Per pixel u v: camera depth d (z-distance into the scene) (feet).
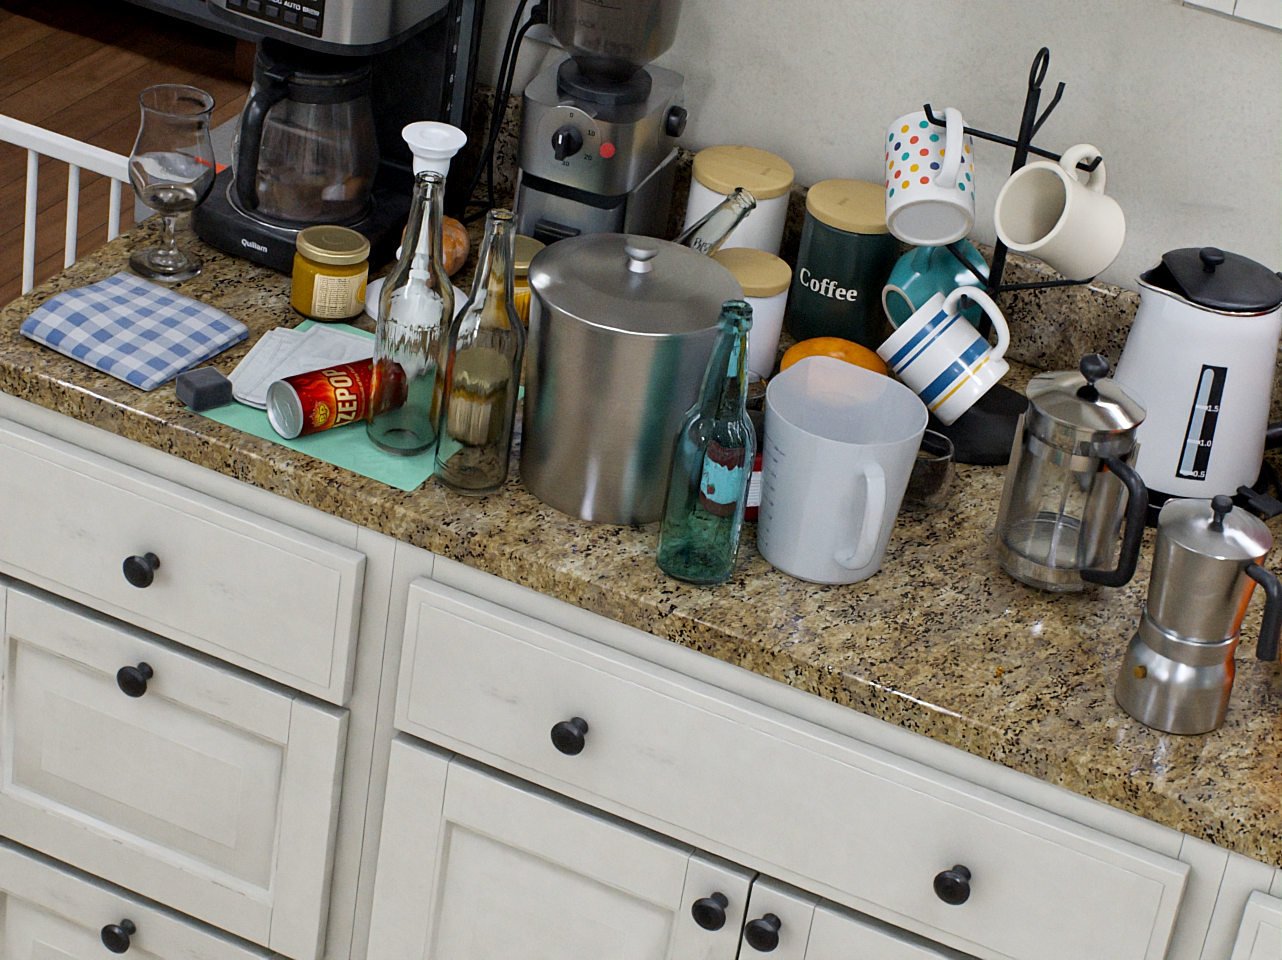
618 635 8.805
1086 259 9.198
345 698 9.270
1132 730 8.464
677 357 8.746
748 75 10.320
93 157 11.827
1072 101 9.869
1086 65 9.800
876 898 8.703
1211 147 9.733
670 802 8.876
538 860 9.213
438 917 9.464
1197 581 8.248
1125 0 9.659
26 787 10.005
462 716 9.075
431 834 9.315
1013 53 9.888
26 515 9.487
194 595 9.328
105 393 9.279
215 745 9.561
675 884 8.995
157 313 9.623
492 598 8.943
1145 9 9.643
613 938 9.181
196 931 9.903
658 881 9.017
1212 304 9.157
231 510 9.176
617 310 8.706
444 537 8.915
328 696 9.269
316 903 9.630
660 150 10.104
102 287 9.714
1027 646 8.759
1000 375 9.382
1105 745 8.384
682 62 10.405
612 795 8.956
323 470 9.067
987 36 9.903
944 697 8.480
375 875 9.569
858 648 8.633
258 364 9.530
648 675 8.734
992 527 9.301
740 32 10.268
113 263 9.993
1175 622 8.342
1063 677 8.646
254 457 9.095
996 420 9.777
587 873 9.121
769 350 9.828
